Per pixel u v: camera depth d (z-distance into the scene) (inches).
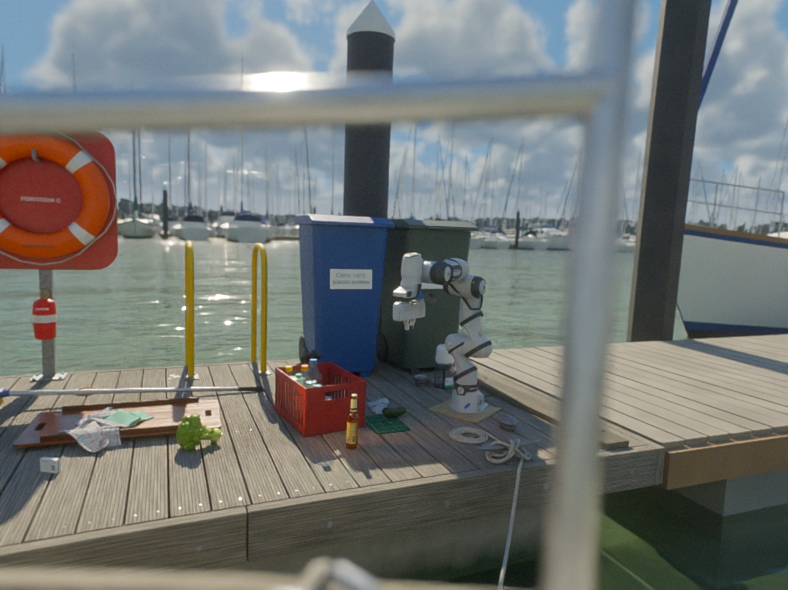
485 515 83.21
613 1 11.05
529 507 86.33
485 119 11.31
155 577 13.73
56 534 63.17
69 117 11.26
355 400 88.84
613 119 10.90
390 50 153.06
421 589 12.94
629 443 97.57
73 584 13.63
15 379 122.24
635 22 11.06
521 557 94.13
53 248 116.57
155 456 84.46
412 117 11.24
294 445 90.41
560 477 10.80
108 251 124.34
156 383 122.57
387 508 76.47
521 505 85.62
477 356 107.51
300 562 78.45
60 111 11.21
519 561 94.07
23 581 13.86
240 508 69.74
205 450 87.21
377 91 11.02
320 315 127.23
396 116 11.21
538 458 89.12
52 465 77.98
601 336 10.74
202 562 67.44
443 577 88.39
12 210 116.68
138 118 11.24
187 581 13.51
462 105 11.05
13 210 116.74
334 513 73.43
